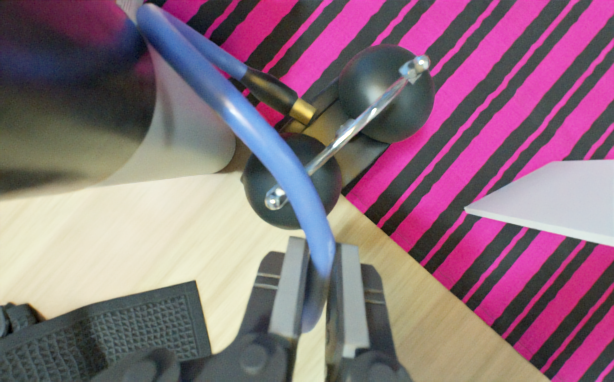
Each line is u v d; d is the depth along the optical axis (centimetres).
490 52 29.4
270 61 27.6
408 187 29.3
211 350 28.5
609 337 32.0
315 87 28.1
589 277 31.5
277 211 14.4
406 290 29.9
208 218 27.9
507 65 29.6
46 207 26.6
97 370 26.3
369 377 5.7
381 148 16.5
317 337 29.3
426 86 14.4
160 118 8.6
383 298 8.2
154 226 27.5
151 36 7.6
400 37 28.6
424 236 29.7
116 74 5.8
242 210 28.1
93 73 5.1
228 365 5.7
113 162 7.3
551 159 30.5
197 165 16.3
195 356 28.1
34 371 23.5
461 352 30.7
